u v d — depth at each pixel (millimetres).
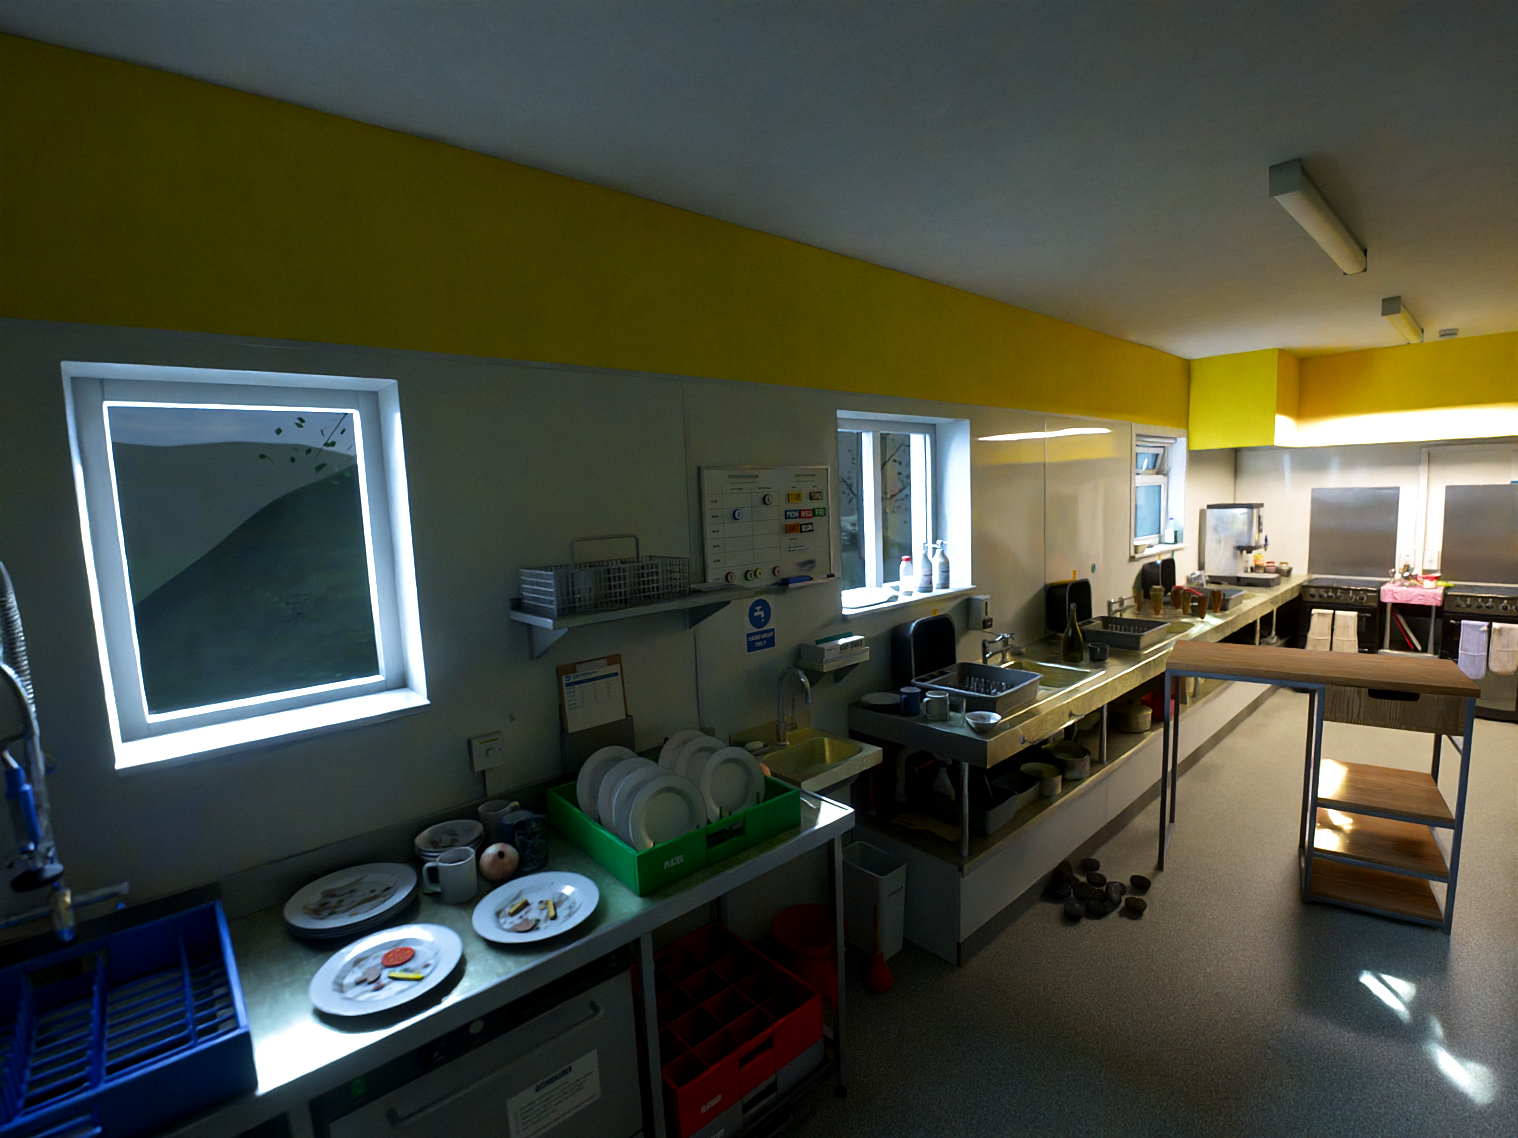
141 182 1350
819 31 1363
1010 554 3679
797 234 2471
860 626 2900
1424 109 1683
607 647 2120
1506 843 3177
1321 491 5841
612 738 2104
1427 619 5384
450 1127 1274
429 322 1734
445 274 1751
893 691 3044
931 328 3116
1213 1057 2097
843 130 1756
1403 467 5422
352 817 1677
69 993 1243
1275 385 4952
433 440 1754
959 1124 1925
